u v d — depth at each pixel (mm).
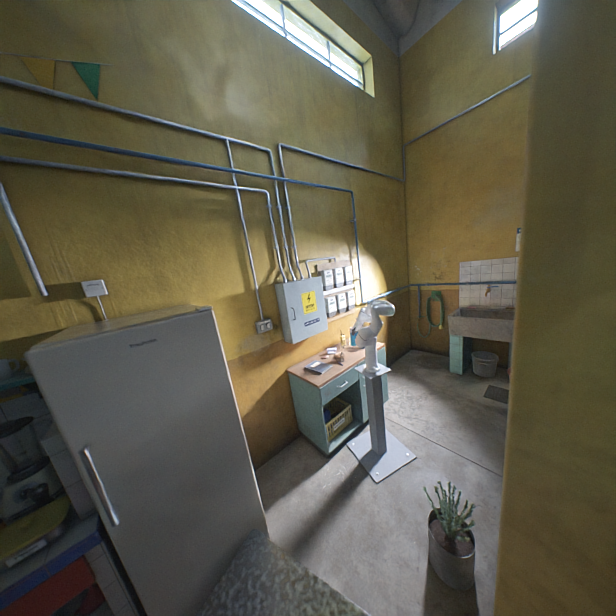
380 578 1153
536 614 714
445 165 2798
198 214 1464
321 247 2226
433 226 3078
